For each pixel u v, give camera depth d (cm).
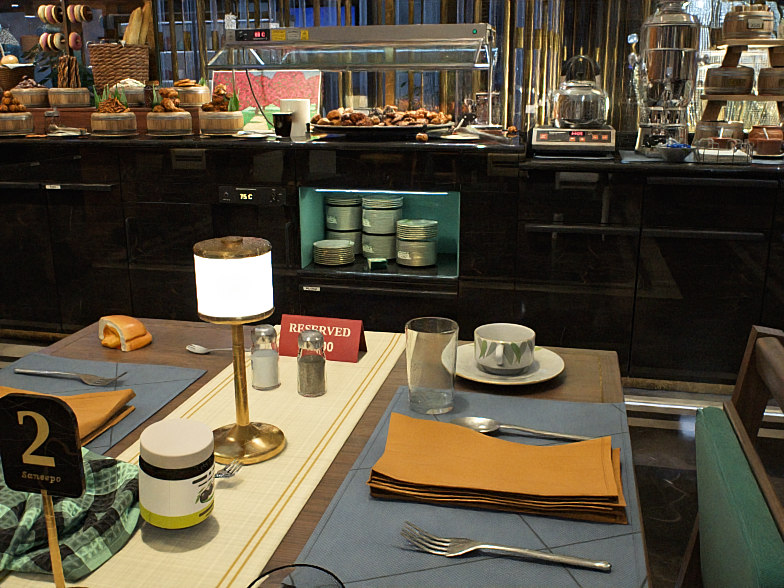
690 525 206.8
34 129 355.7
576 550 68.6
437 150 285.0
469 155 286.5
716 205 271.5
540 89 406.4
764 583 60.0
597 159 288.7
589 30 585.9
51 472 56.3
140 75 370.3
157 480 67.8
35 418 55.3
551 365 110.5
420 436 86.1
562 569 65.9
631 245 281.8
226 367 114.1
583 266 287.7
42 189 331.3
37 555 65.5
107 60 361.2
